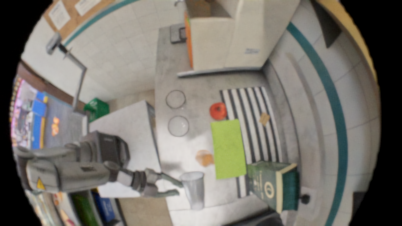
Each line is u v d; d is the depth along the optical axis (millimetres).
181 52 533
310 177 237
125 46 744
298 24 202
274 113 486
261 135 462
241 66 495
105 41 603
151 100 1501
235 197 400
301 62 279
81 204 543
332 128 185
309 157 260
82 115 390
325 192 160
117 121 623
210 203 398
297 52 280
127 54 840
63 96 903
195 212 389
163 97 520
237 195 402
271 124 473
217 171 432
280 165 259
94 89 1145
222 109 438
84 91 1089
